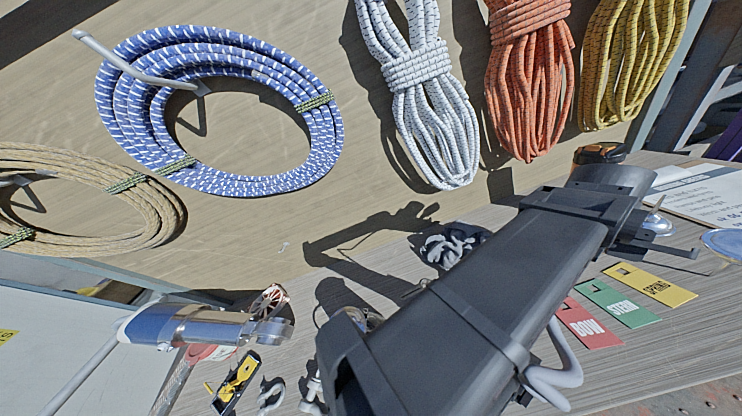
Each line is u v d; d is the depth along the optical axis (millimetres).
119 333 452
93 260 491
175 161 339
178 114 333
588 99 399
